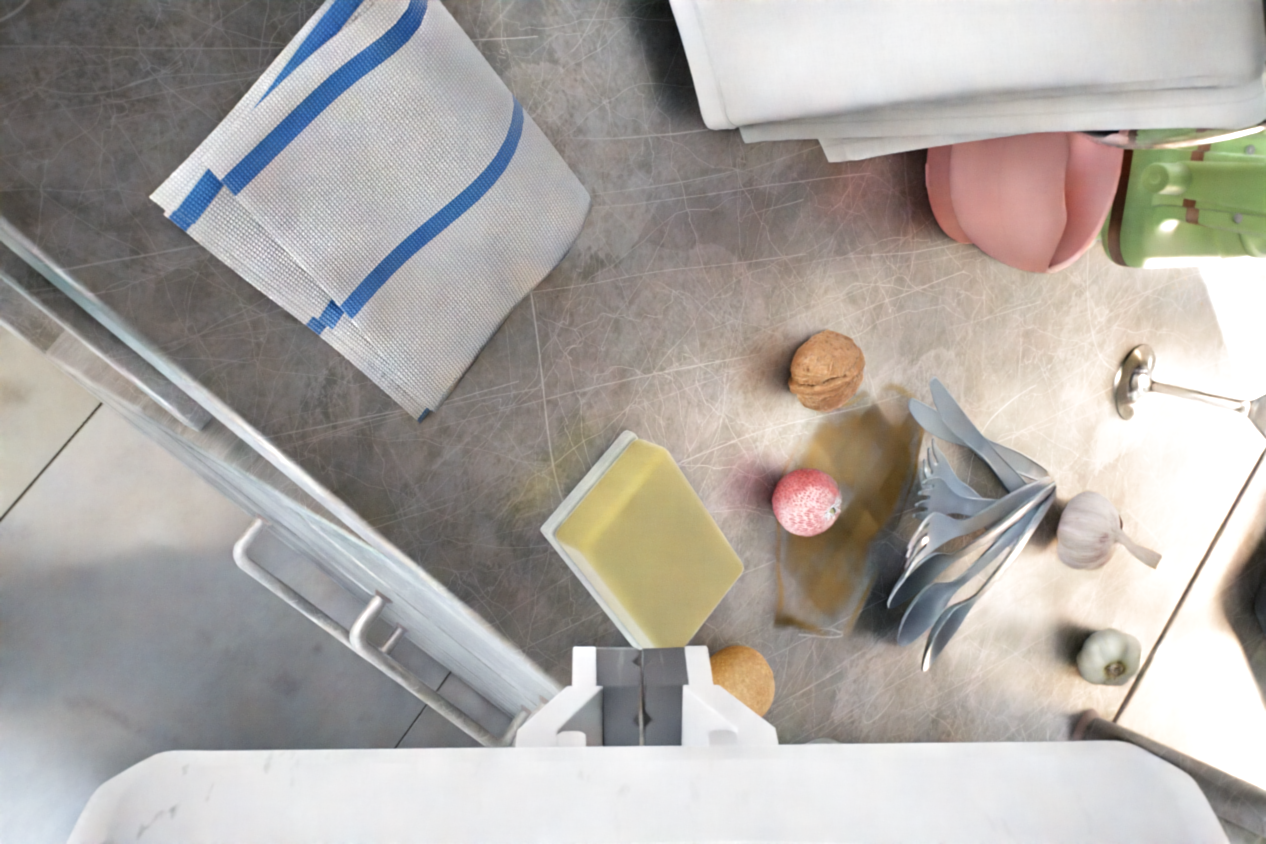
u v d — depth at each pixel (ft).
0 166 1.414
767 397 2.316
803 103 1.903
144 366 2.747
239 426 1.676
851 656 2.666
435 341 1.807
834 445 2.465
